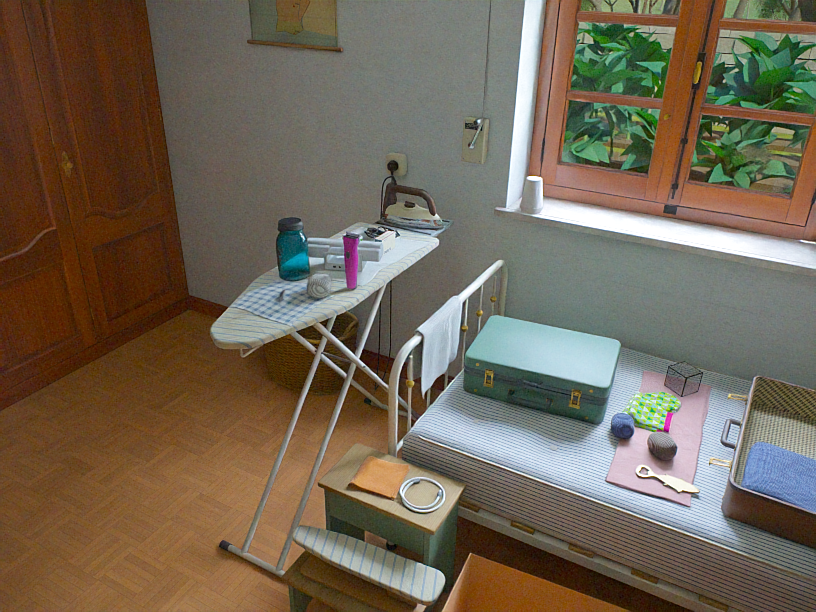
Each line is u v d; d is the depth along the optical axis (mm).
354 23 2566
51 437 2727
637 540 1752
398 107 2617
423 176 2686
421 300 2940
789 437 2004
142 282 3395
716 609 1702
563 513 1838
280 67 2813
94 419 2838
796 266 2121
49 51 2685
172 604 2032
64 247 2955
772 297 2222
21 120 2654
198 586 2092
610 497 1782
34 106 2685
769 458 1795
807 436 2010
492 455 1927
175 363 3243
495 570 1836
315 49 2696
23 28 2574
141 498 2429
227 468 2580
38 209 2806
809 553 1616
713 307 2330
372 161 2776
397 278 2956
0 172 2629
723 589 1683
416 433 2019
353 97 2698
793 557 1605
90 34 2825
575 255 2503
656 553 1739
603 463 1902
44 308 2941
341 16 2581
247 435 2762
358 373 3193
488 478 1923
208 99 3077
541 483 1846
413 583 1723
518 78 2346
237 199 3240
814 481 1737
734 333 2330
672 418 2071
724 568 1657
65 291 3018
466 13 2341
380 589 1816
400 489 1887
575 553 1856
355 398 3010
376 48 2563
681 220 2474
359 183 2852
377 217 2877
